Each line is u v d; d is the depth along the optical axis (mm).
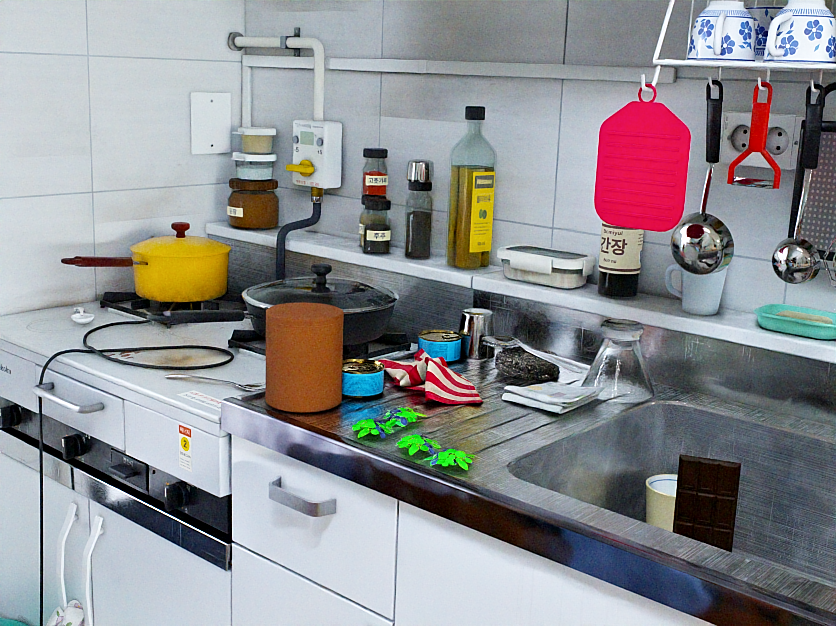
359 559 1240
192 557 1475
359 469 1195
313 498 1280
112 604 1644
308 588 1312
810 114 1233
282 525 1328
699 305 1479
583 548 1001
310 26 2025
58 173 1895
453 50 1802
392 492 1164
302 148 2013
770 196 1469
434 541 1153
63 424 1663
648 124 1257
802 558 1347
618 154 1290
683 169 1235
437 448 1205
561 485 1284
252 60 2135
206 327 1822
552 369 1522
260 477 1344
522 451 1221
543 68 1674
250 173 2077
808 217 1383
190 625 1504
